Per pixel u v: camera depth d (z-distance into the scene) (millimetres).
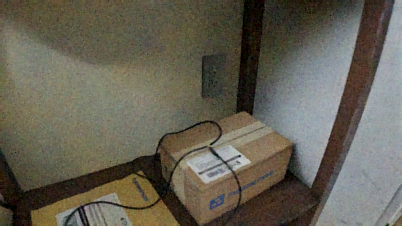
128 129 603
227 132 541
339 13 441
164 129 658
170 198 510
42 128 490
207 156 470
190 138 519
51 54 437
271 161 489
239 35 640
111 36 483
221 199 448
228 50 644
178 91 627
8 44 386
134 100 577
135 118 600
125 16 478
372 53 338
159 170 583
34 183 531
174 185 508
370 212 471
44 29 410
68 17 423
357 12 407
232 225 454
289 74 605
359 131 466
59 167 550
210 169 439
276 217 469
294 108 618
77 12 428
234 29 623
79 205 459
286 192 527
